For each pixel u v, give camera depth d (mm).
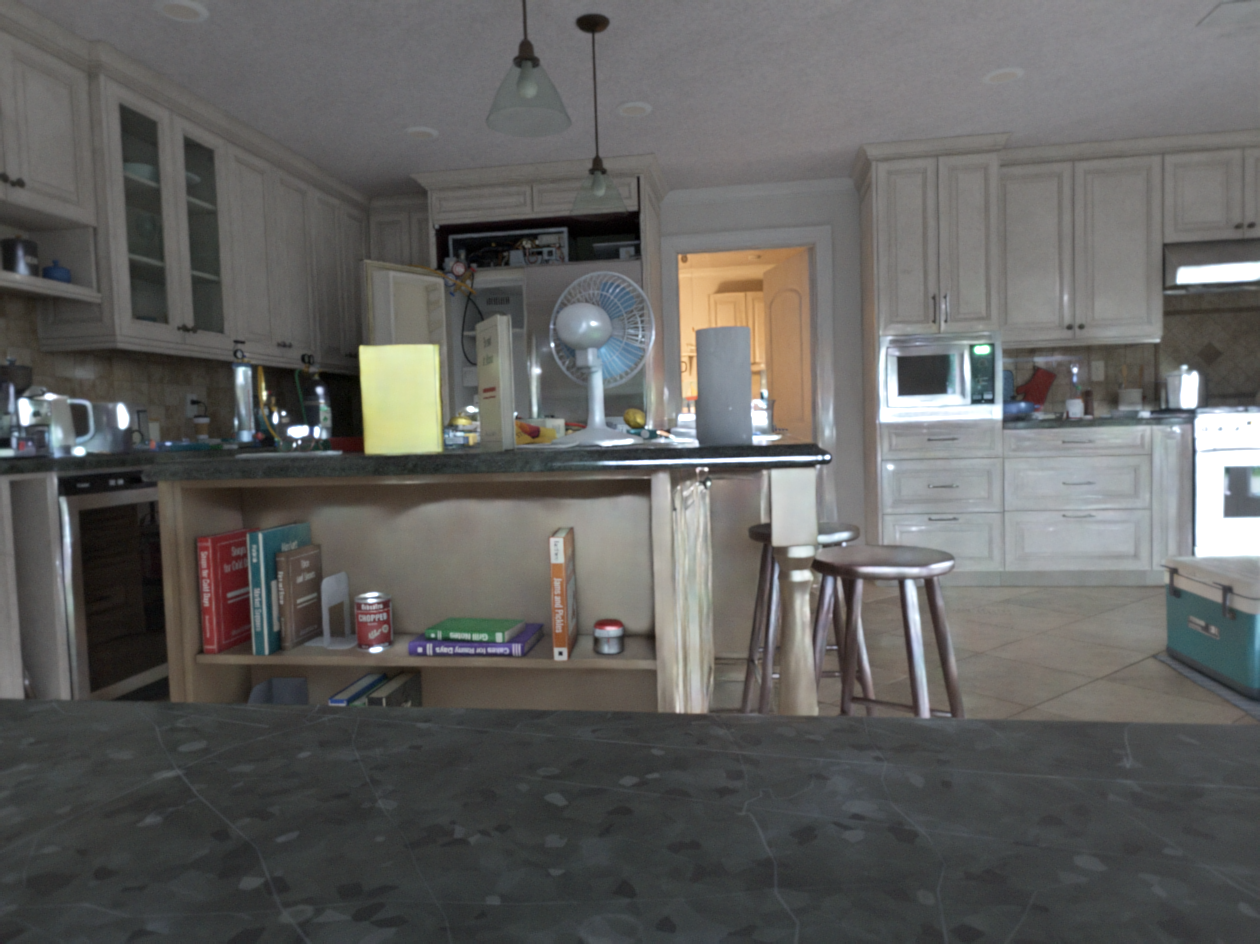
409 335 4658
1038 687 2910
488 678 1890
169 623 1754
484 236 4892
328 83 3519
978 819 87
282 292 4328
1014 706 2729
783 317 5822
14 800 99
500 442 1674
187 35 3063
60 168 3020
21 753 114
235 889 78
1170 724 111
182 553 1763
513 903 74
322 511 1930
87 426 3108
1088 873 76
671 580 1587
